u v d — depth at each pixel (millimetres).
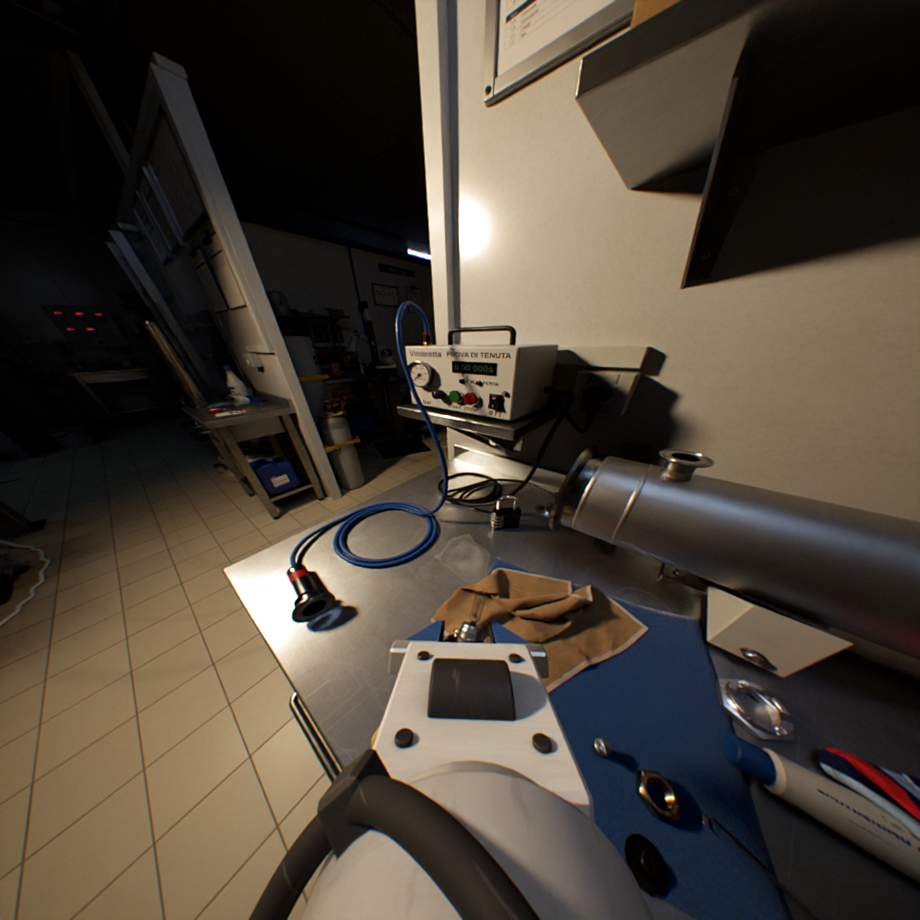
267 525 1592
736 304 336
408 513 545
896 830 180
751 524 263
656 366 414
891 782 199
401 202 2938
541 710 102
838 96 213
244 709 795
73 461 2516
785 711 239
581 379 445
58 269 3210
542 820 56
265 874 548
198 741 733
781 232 293
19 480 2176
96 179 2363
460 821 55
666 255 352
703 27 166
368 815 56
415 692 110
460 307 569
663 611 342
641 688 268
